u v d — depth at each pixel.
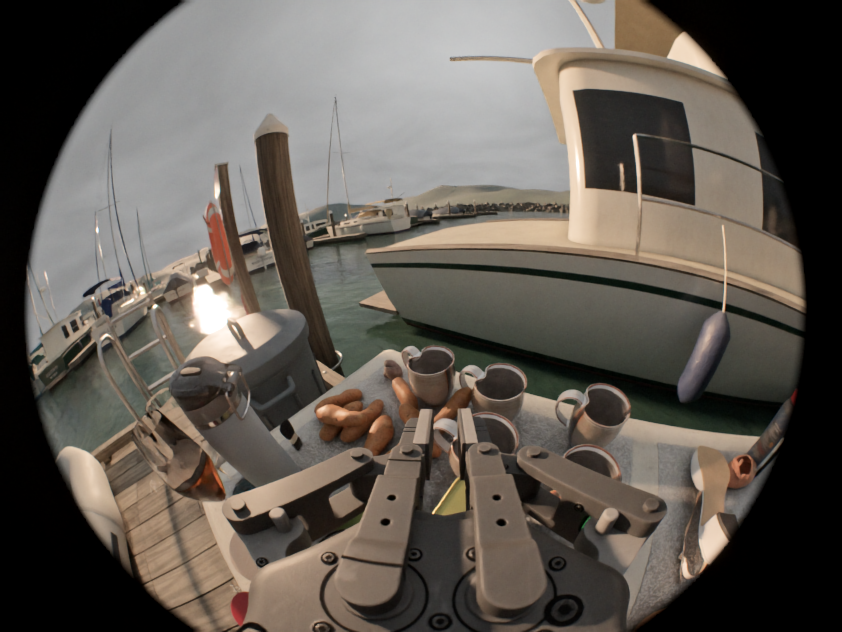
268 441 0.230
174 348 1.086
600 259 0.957
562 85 0.890
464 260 1.589
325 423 0.363
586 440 0.230
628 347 1.145
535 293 1.397
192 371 0.168
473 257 1.522
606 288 1.027
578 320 1.307
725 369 0.557
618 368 1.350
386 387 0.499
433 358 0.455
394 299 2.595
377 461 0.078
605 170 0.987
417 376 0.378
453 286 1.849
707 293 0.546
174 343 1.071
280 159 1.121
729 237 0.480
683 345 0.800
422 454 0.078
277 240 1.306
